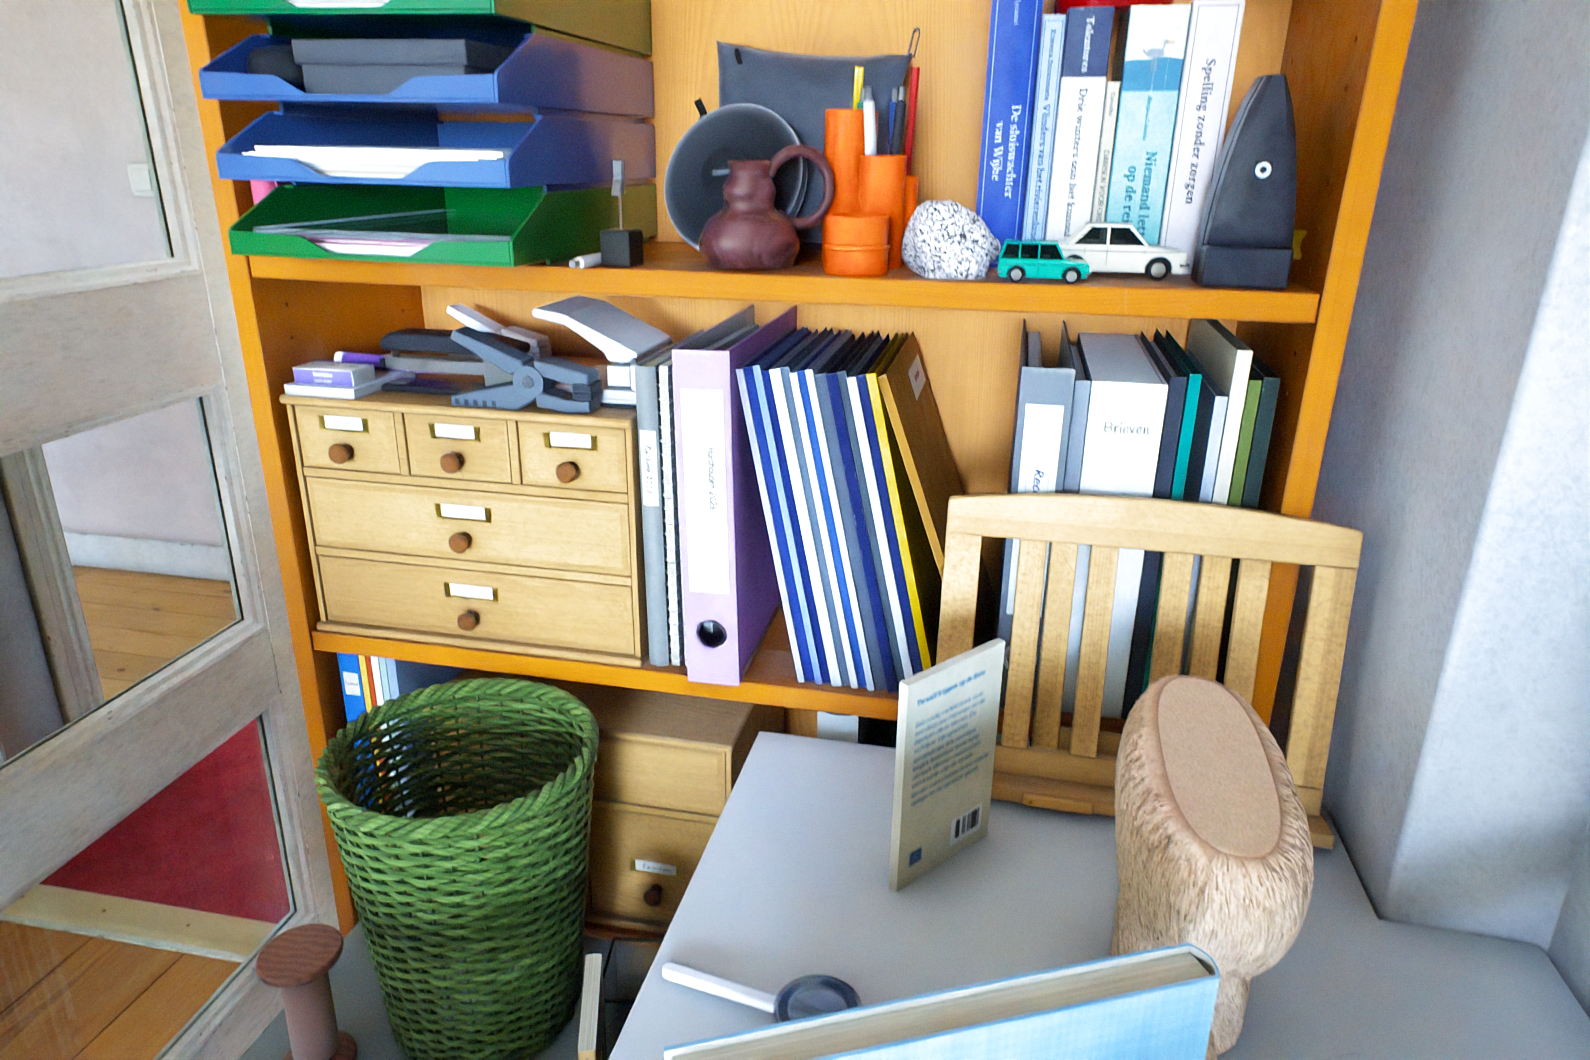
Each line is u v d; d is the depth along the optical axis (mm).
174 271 1110
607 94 964
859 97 897
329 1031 926
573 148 899
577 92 901
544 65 838
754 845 817
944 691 738
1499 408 643
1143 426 834
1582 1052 645
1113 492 857
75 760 1030
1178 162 851
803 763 926
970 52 1005
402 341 986
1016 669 875
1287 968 703
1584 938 694
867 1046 408
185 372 1131
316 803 1424
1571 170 587
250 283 947
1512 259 644
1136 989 438
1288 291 769
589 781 918
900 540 908
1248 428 817
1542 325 607
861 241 826
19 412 942
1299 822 563
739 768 1065
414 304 1205
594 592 991
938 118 1031
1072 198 877
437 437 970
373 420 980
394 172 829
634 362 943
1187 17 816
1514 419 627
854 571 931
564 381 923
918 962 702
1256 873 522
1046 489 862
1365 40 717
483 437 960
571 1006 987
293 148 854
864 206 871
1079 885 778
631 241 873
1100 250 826
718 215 866
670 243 1107
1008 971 696
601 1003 850
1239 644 831
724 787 1043
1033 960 705
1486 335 669
